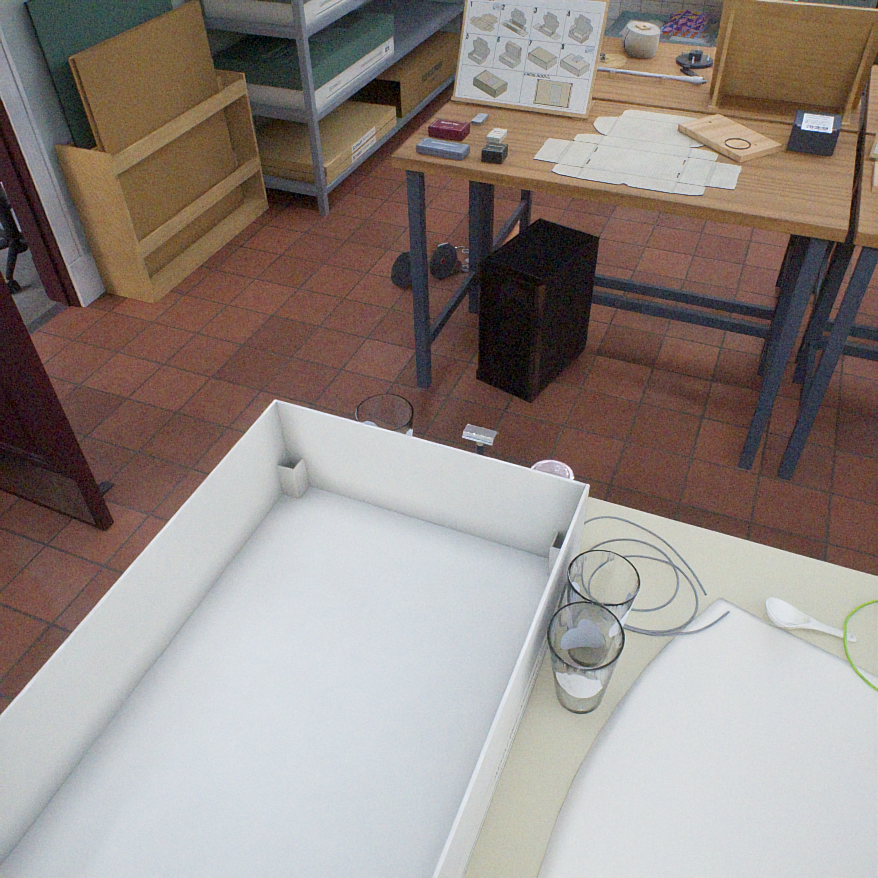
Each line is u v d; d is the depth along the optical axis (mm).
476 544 1209
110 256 3178
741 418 2697
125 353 3022
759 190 2062
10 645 2100
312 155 3587
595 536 1223
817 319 2642
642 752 970
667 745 976
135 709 1022
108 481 2533
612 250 3509
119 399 2825
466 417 2724
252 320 3165
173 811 928
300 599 1141
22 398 2060
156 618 1047
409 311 3192
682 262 3427
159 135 3049
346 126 4022
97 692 971
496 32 2428
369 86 4658
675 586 1153
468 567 1177
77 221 3131
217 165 3539
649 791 936
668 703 1016
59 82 2834
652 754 968
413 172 2293
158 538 1007
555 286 2538
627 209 3779
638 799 929
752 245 3520
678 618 1113
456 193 3928
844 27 2216
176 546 1049
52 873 881
